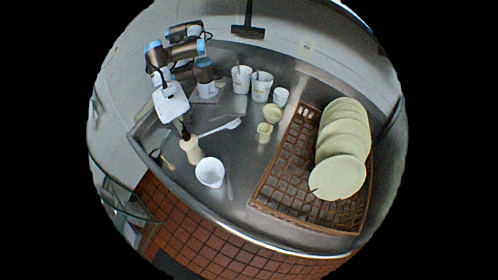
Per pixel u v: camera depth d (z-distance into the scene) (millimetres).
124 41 356
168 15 567
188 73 590
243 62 729
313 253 269
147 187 1169
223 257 856
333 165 371
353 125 385
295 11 400
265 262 835
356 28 264
